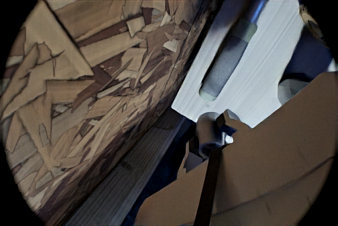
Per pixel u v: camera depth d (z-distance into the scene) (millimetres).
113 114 137
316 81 62
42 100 61
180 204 102
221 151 97
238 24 181
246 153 79
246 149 80
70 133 93
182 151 1577
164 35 141
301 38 174
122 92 129
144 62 136
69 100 77
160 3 103
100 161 172
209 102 269
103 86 99
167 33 145
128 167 251
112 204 198
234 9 192
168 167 1788
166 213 109
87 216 175
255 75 220
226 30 208
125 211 206
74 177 130
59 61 59
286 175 55
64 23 51
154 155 289
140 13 90
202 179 97
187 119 995
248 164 74
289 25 174
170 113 411
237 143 88
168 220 103
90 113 102
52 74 59
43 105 63
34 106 58
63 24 51
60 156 94
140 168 258
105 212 187
